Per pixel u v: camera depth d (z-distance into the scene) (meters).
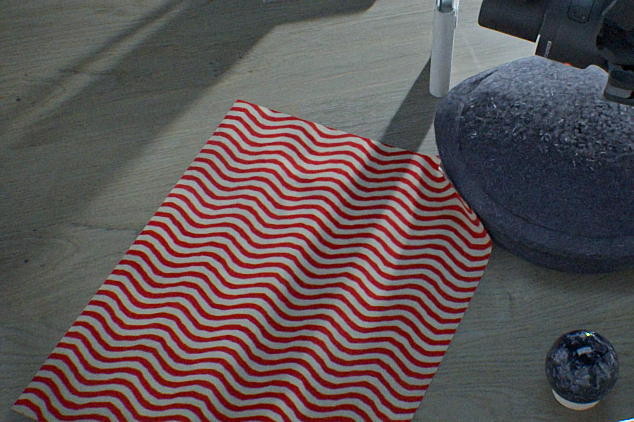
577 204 1.169
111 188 1.246
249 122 1.312
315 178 1.265
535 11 1.113
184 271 1.180
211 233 1.212
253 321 1.146
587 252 1.157
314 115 1.325
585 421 1.094
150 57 1.373
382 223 1.230
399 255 1.205
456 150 1.220
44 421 1.066
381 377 1.113
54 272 1.174
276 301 1.162
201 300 1.159
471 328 1.154
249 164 1.273
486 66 1.387
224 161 1.275
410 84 1.363
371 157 1.287
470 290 1.181
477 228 1.221
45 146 1.279
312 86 1.354
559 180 1.182
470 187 1.196
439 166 1.212
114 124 1.304
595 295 1.185
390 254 1.205
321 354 1.126
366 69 1.375
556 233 1.160
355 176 1.269
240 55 1.381
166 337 1.130
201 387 1.097
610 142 1.211
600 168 1.190
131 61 1.367
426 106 1.342
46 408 1.075
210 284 1.172
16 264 1.178
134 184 1.250
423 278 1.188
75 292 1.160
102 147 1.281
